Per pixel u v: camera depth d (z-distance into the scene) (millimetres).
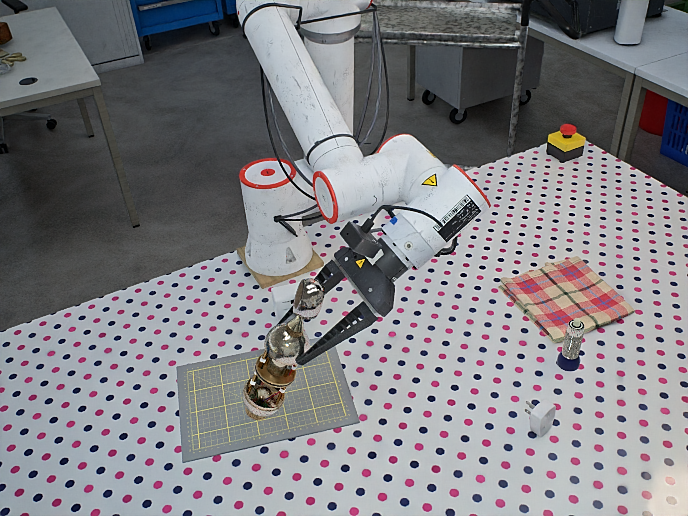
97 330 1391
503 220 1623
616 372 1238
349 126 1366
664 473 1072
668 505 1029
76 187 3501
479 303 1400
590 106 3932
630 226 1580
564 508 1033
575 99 4011
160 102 4251
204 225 3179
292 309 1023
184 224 3193
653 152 3499
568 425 1152
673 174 3329
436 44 2527
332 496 1068
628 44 2684
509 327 1341
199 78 4513
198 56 4816
